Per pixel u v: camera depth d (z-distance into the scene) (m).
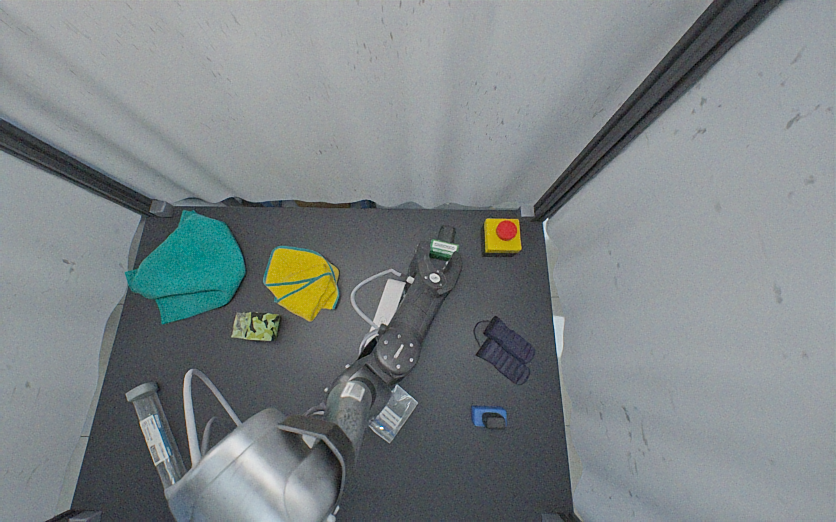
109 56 0.324
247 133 0.460
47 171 0.477
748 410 0.260
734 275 0.281
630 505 0.417
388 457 0.539
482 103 0.396
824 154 0.215
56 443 0.508
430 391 0.568
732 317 0.278
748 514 0.258
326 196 0.633
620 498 0.438
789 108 0.241
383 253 0.638
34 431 0.476
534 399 0.566
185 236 0.591
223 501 0.149
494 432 0.551
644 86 0.332
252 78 0.343
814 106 0.223
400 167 0.539
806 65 0.229
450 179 0.577
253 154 0.514
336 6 0.273
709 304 0.303
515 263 0.635
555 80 0.345
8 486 0.454
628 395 0.403
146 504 0.517
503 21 0.295
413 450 0.542
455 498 0.524
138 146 0.471
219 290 0.595
